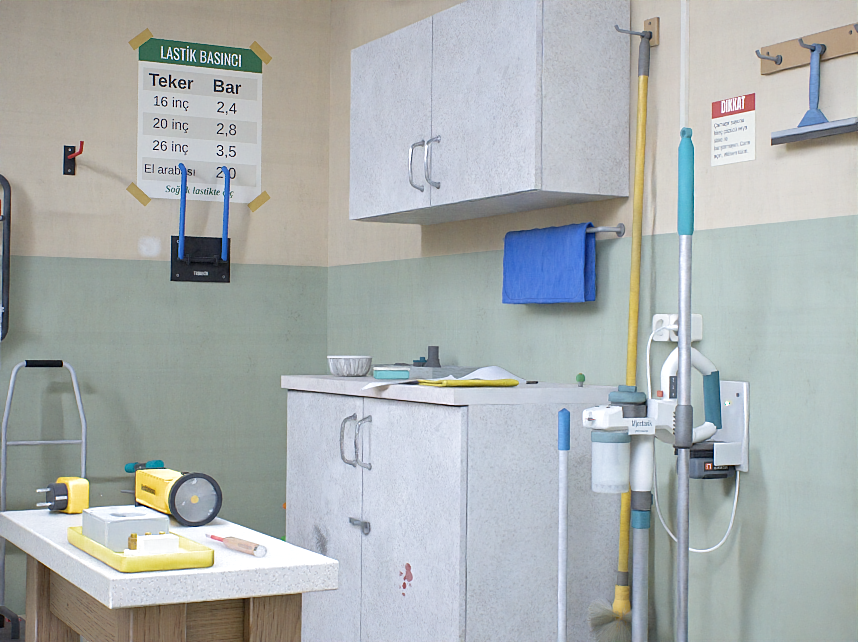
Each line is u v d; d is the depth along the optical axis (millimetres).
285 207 5057
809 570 2901
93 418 4717
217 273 4926
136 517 1517
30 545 1686
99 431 4726
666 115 3355
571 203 3672
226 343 4945
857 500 2785
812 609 2891
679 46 3314
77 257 4696
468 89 3642
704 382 3092
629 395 2949
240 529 1712
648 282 3407
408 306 4550
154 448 4817
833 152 2859
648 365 3181
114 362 4753
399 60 4003
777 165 3007
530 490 3331
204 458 4903
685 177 2639
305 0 5101
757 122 3066
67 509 1835
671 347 3323
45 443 4541
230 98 4960
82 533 1578
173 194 4857
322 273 5124
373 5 4824
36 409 4627
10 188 4551
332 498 3884
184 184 4819
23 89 4615
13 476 4589
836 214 2849
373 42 4160
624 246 3497
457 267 4262
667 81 3353
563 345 3735
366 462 3693
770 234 3023
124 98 4777
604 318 3569
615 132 3458
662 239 3360
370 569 3660
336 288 5063
